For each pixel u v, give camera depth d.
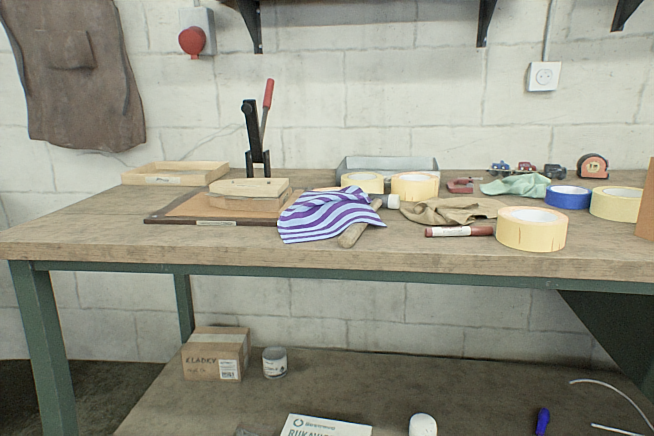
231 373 1.527
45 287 1.005
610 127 1.428
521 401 1.428
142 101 1.592
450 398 1.442
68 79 1.514
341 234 0.915
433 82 1.451
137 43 1.534
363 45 1.444
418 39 1.419
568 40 1.371
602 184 1.266
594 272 0.787
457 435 1.299
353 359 1.639
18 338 1.972
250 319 1.807
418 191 1.127
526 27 1.373
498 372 1.561
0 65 1.618
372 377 1.543
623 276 0.783
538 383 1.508
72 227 0.994
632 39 1.354
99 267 0.952
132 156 1.659
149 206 1.142
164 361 1.921
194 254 0.876
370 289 1.701
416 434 1.211
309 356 1.661
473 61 1.419
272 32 1.468
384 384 1.508
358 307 1.730
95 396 1.745
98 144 1.582
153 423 1.369
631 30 1.348
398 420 1.355
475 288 1.646
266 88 1.318
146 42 1.529
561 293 1.381
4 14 1.497
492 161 1.503
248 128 1.167
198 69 1.534
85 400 1.728
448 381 1.519
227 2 1.458
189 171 1.501
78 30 1.459
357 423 1.346
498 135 1.476
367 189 1.148
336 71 1.478
